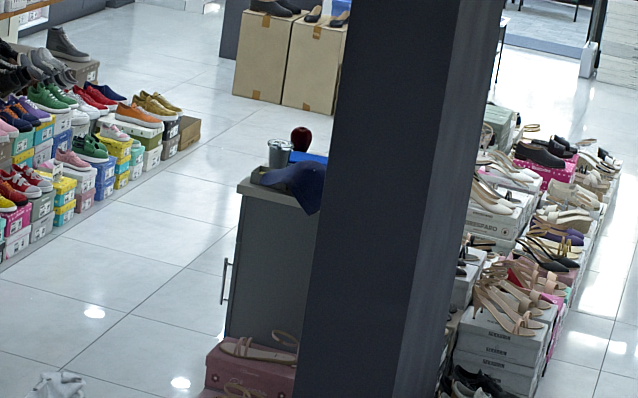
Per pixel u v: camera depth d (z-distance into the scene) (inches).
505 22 405.38
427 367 176.19
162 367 208.47
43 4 284.46
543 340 206.83
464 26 147.65
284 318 192.50
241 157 312.02
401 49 145.73
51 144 275.95
